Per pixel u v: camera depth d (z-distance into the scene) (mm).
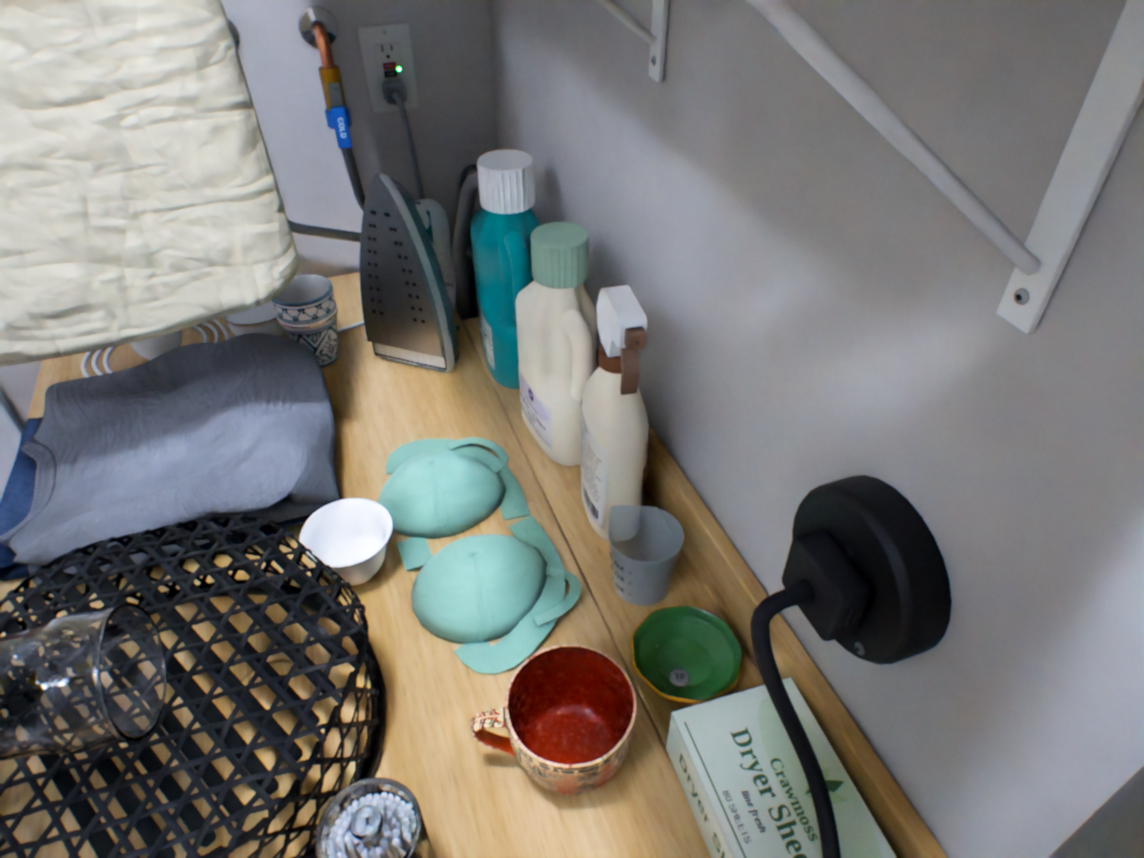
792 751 578
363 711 668
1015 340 368
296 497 766
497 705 672
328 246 1209
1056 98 321
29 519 774
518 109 1054
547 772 557
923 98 387
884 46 404
